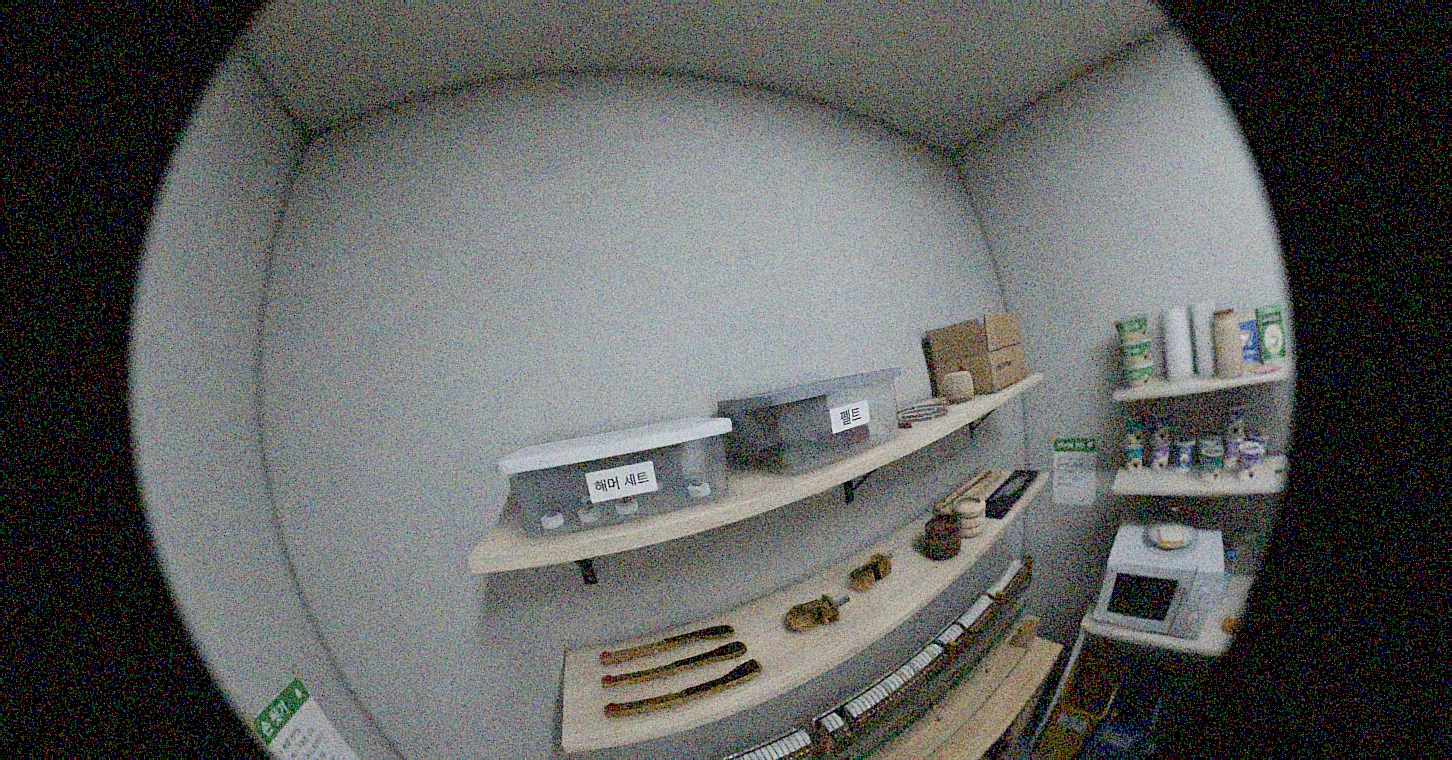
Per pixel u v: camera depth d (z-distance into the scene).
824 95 0.872
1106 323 0.703
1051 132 0.680
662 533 0.357
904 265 0.907
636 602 0.570
